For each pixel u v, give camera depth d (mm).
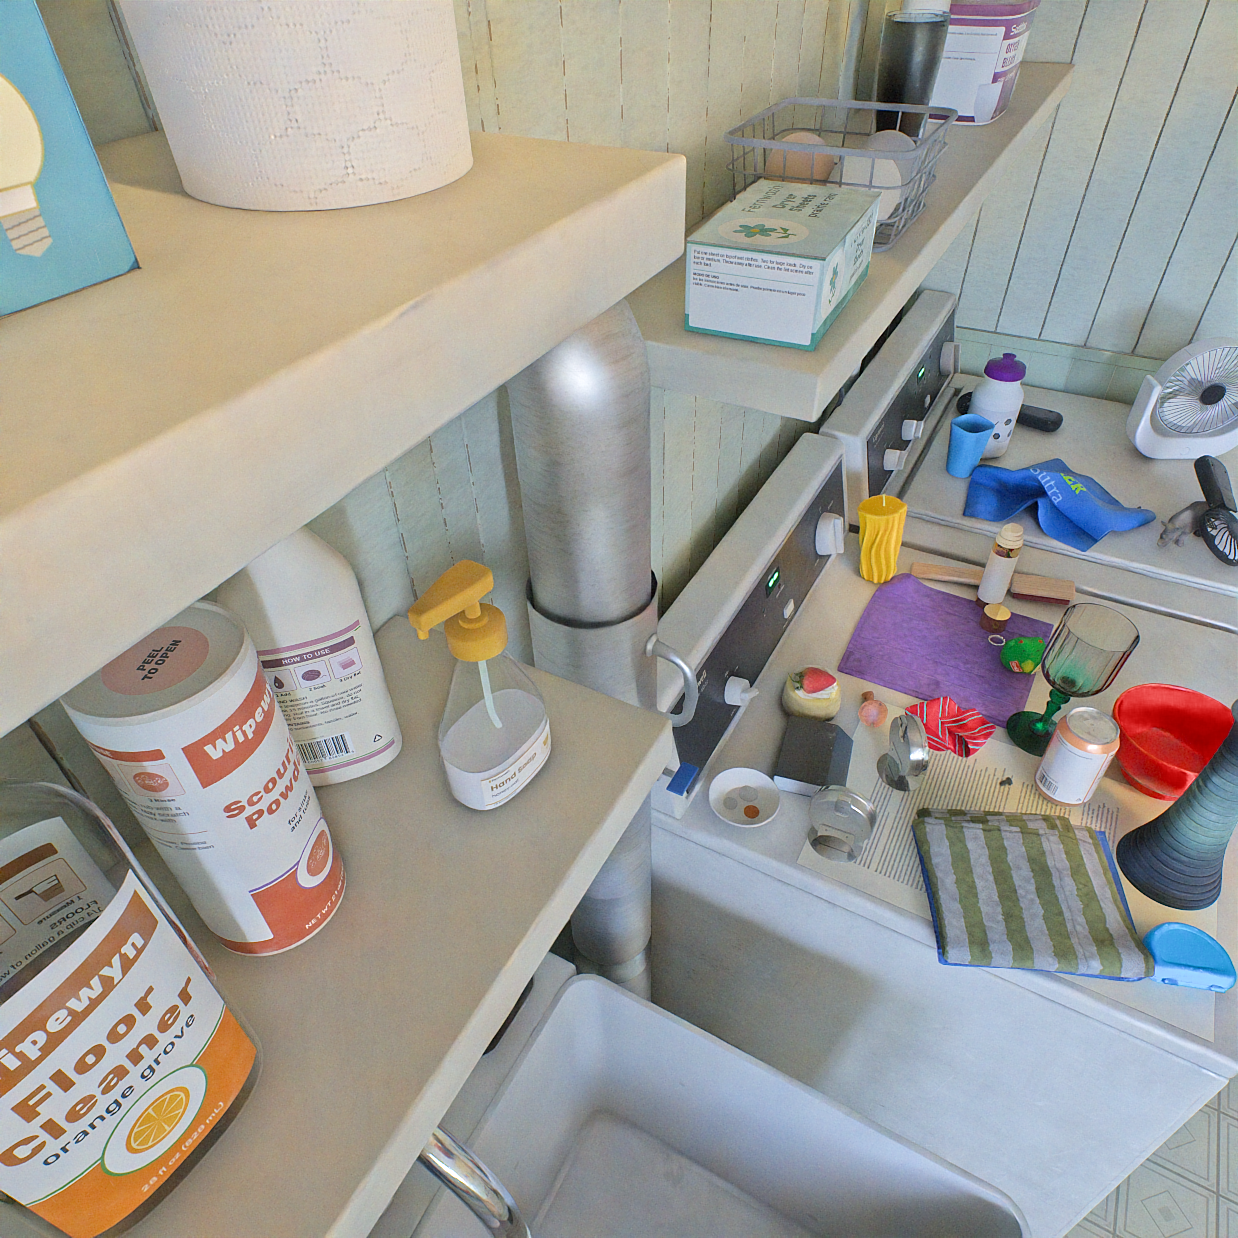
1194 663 1234
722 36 856
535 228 284
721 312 688
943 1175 824
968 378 1919
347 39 276
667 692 977
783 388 665
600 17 672
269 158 291
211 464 195
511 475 755
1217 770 864
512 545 793
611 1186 1080
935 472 1605
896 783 1081
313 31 271
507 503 764
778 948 1105
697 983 1274
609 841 533
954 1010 998
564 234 291
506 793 516
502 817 519
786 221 690
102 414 191
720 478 1259
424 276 253
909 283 830
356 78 283
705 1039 908
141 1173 350
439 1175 528
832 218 693
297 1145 389
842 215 698
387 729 533
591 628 692
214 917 432
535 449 602
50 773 452
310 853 437
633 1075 1043
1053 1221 1176
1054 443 1673
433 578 699
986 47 1149
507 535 780
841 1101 1273
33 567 167
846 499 1446
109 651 187
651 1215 1056
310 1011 434
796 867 996
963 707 1173
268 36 270
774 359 667
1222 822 886
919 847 993
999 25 1130
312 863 441
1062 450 1653
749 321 682
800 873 991
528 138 376
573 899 506
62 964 282
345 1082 408
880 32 1285
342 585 460
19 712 173
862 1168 893
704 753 1078
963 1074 1069
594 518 628
